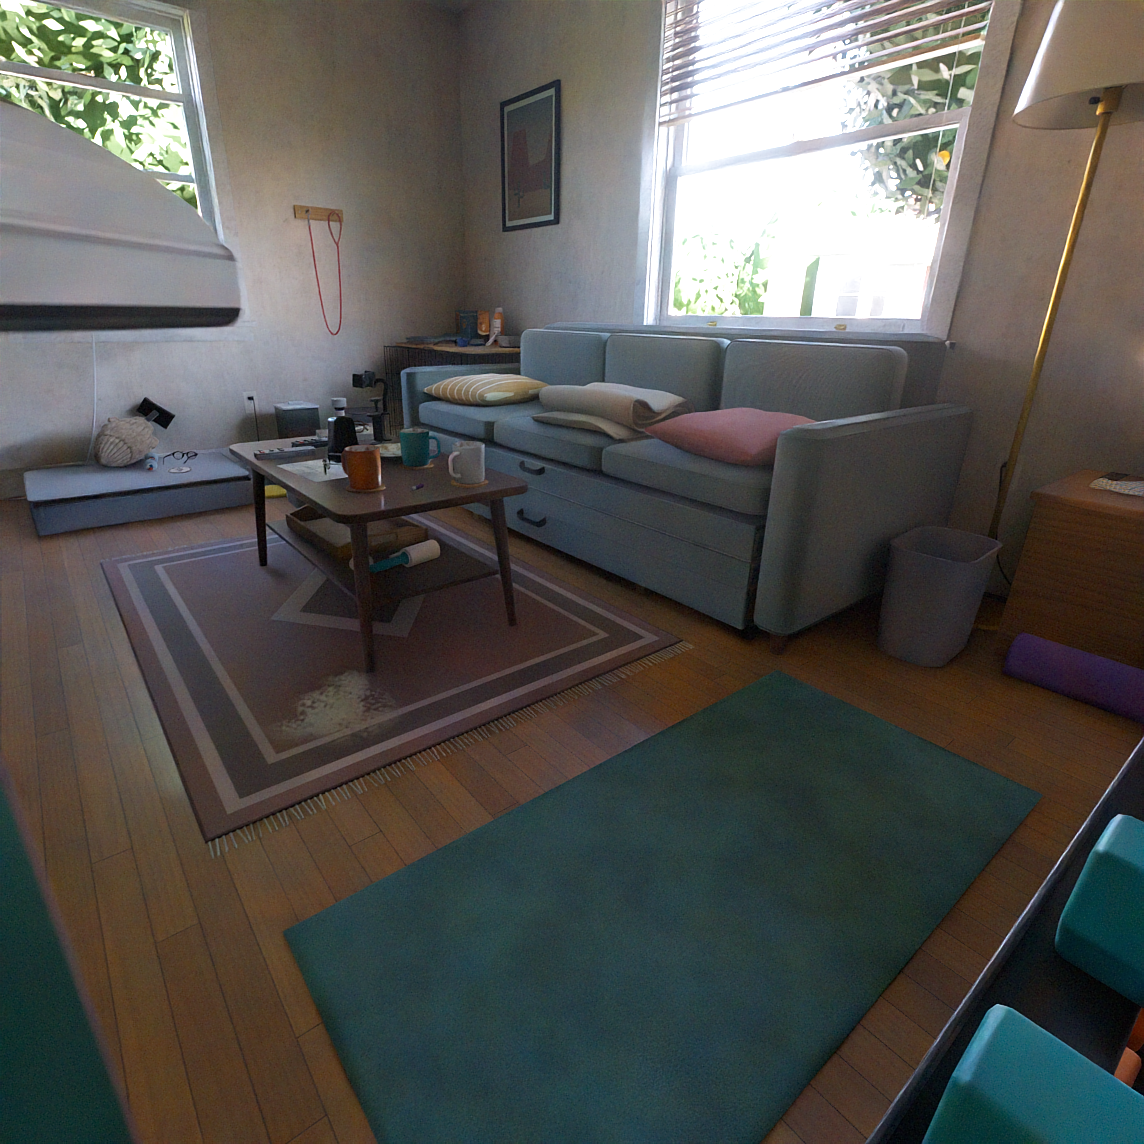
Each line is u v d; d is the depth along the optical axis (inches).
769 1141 27.85
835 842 43.58
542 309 142.22
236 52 121.06
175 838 43.24
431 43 141.57
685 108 104.53
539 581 85.02
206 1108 28.68
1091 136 67.49
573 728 55.38
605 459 79.73
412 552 70.85
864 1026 32.44
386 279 150.39
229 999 33.22
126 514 105.38
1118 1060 9.65
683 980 34.37
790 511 60.51
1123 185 66.42
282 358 141.47
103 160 2.77
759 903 38.96
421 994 33.46
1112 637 60.87
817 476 58.88
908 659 66.72
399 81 139.81
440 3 138.61
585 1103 28.95
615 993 33.66
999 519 74.11
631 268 119.90
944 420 72.33
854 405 76.38
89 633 70.12
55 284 2.32
